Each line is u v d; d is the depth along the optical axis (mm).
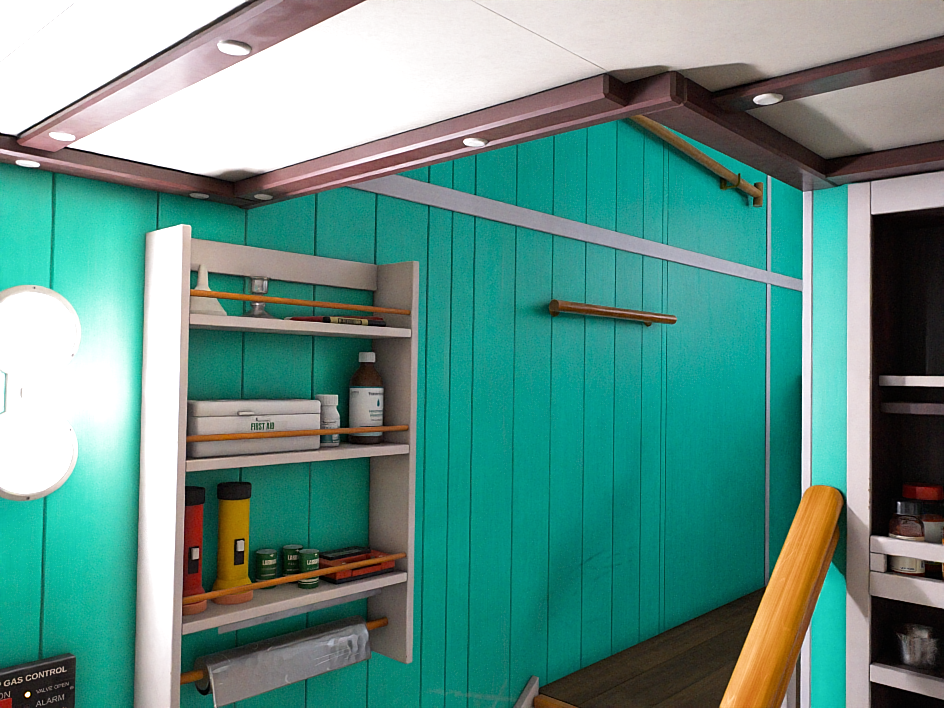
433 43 711
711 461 2546
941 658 1037
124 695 1170
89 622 1134
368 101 865
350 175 1093
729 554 2637
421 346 1614
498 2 631
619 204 2158
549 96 814
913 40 689
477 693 1730
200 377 1260
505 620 1800
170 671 1103
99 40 716
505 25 672
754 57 731
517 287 1838
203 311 1176
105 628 1150
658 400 2305
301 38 705
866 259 1071
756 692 911
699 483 2485
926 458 1150
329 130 971
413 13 652
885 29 669
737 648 2185
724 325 2619
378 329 1383
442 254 1659
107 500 1153
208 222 1272
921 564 1048
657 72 771
